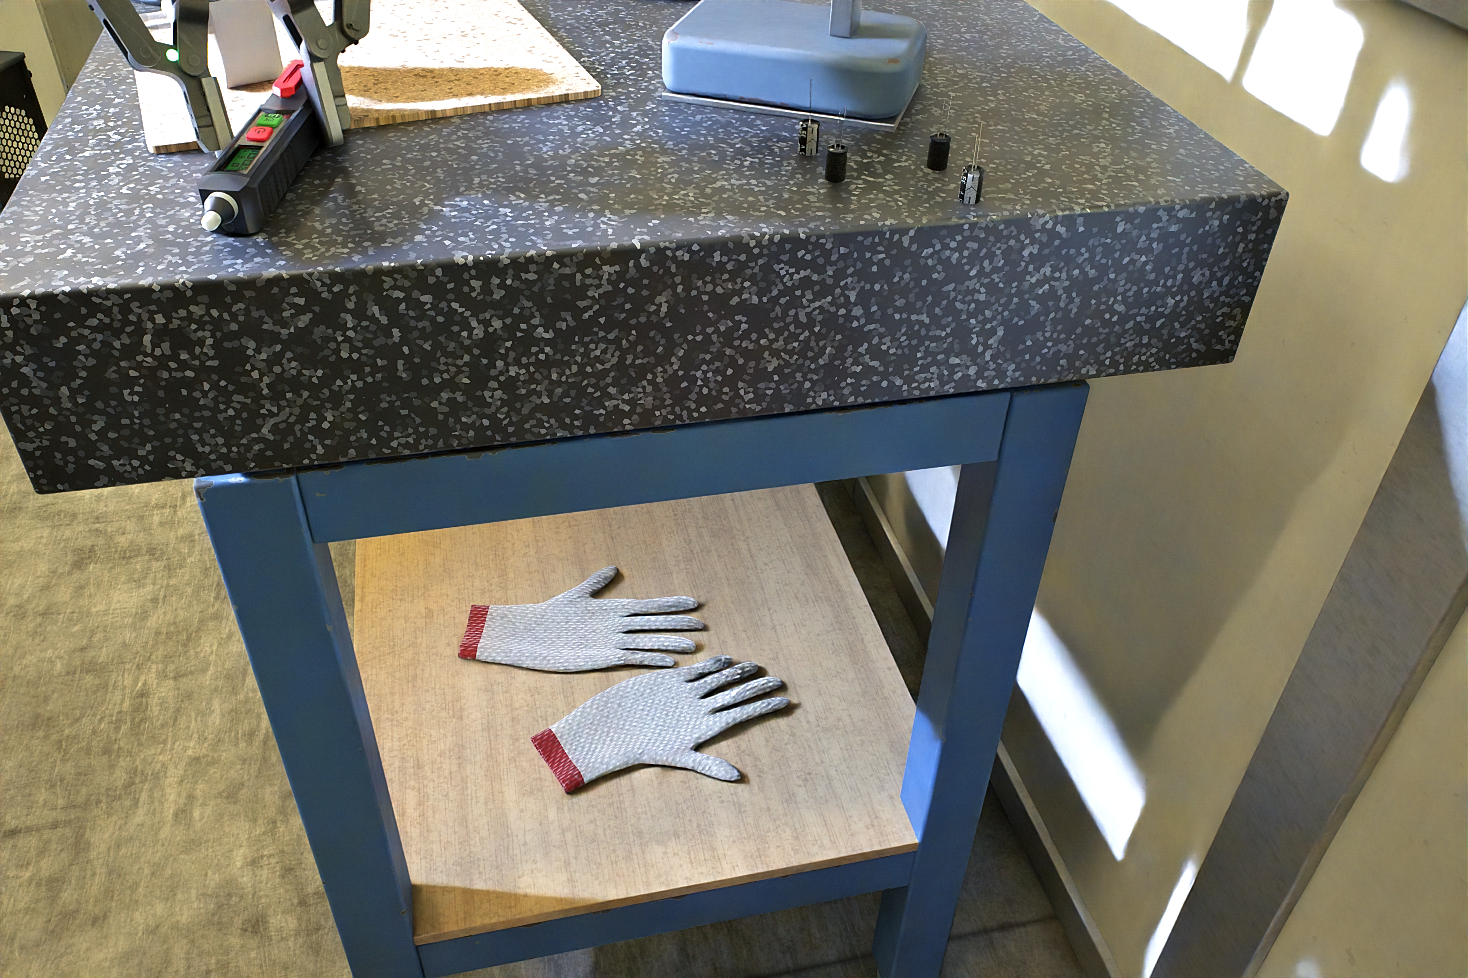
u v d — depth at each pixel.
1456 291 0.635
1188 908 0.862
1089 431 1.042
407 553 1.219
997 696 0.864
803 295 0.555
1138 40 0.896
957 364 0.601
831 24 0.634
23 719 1.367
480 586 1.183
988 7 0.808
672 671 1.085
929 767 0.914
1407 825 0.649
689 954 1.163
